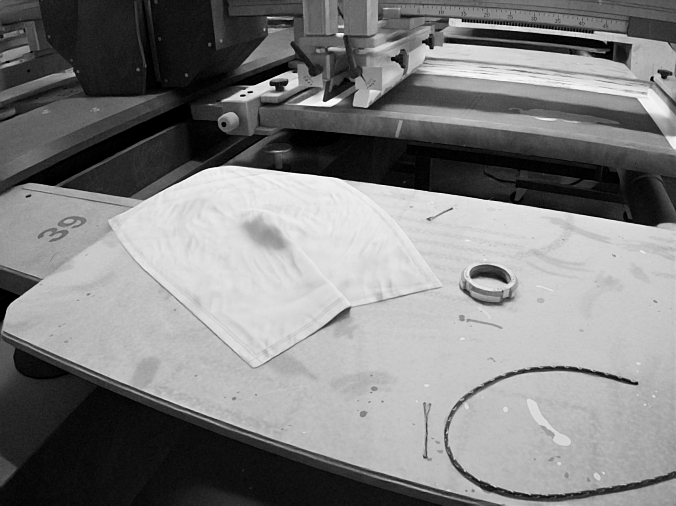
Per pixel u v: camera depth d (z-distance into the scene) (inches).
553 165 58.49
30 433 17.16
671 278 19.32
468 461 12.55
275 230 22.06
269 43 77.36
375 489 46.98
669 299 18.08
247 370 15.81
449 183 110.64
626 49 81.02
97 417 19.62
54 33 51.81
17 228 27.55
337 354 16.38
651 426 12.93
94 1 46.11
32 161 34.53
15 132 40.19
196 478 48.22
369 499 46.01
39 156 35.15
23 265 23.65
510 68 52.43
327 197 26.81
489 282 19.64
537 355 15.90
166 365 16.02
